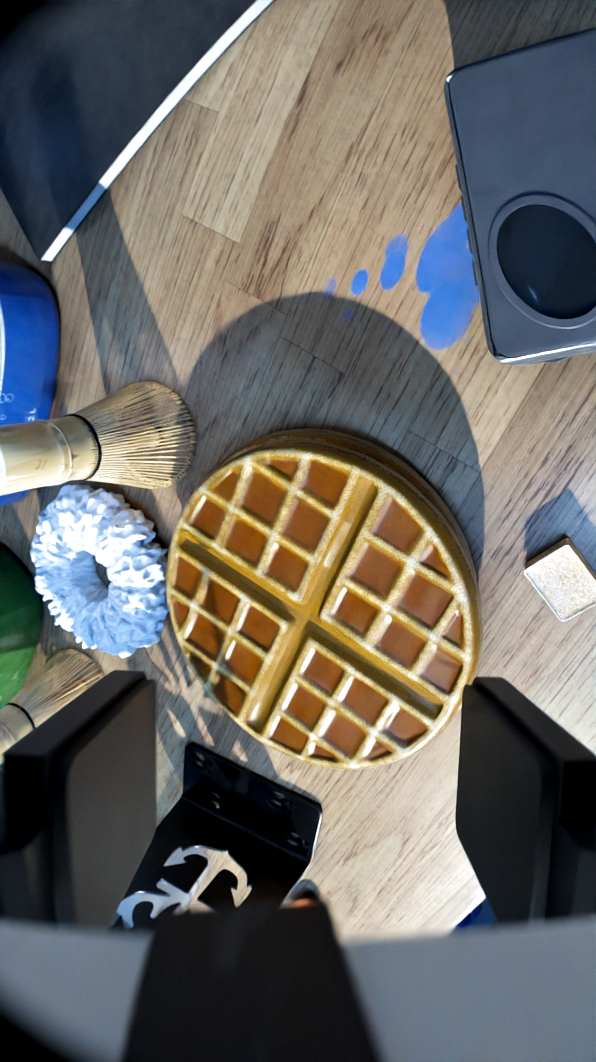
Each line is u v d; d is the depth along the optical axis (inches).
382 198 9.67
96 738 2.64
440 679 10.05
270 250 10.64
